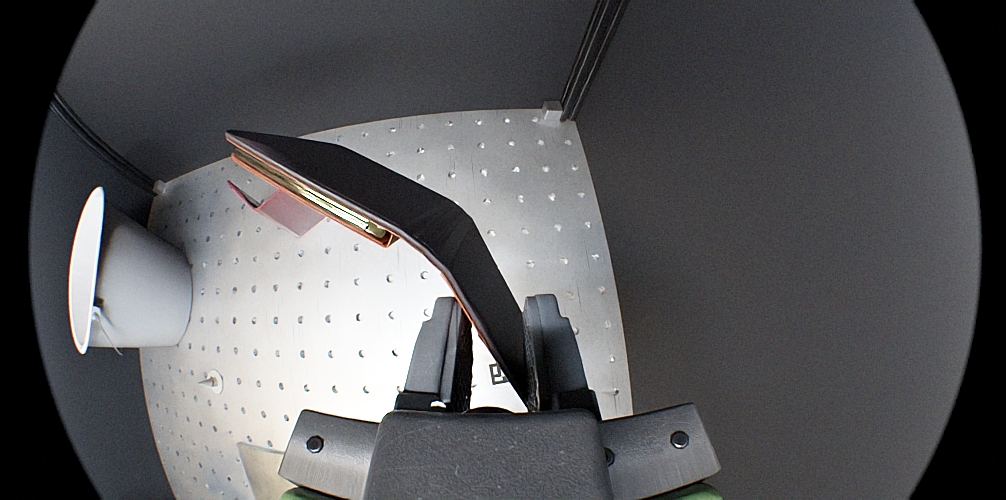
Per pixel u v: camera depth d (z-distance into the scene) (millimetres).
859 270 85
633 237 376
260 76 296
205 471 244
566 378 72
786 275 150
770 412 148
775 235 159
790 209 142
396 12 281
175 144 316
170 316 279
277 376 343
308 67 320
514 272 429
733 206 201
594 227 462
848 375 82
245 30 211
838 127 87
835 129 90
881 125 52
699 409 241
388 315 396
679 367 283
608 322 427
